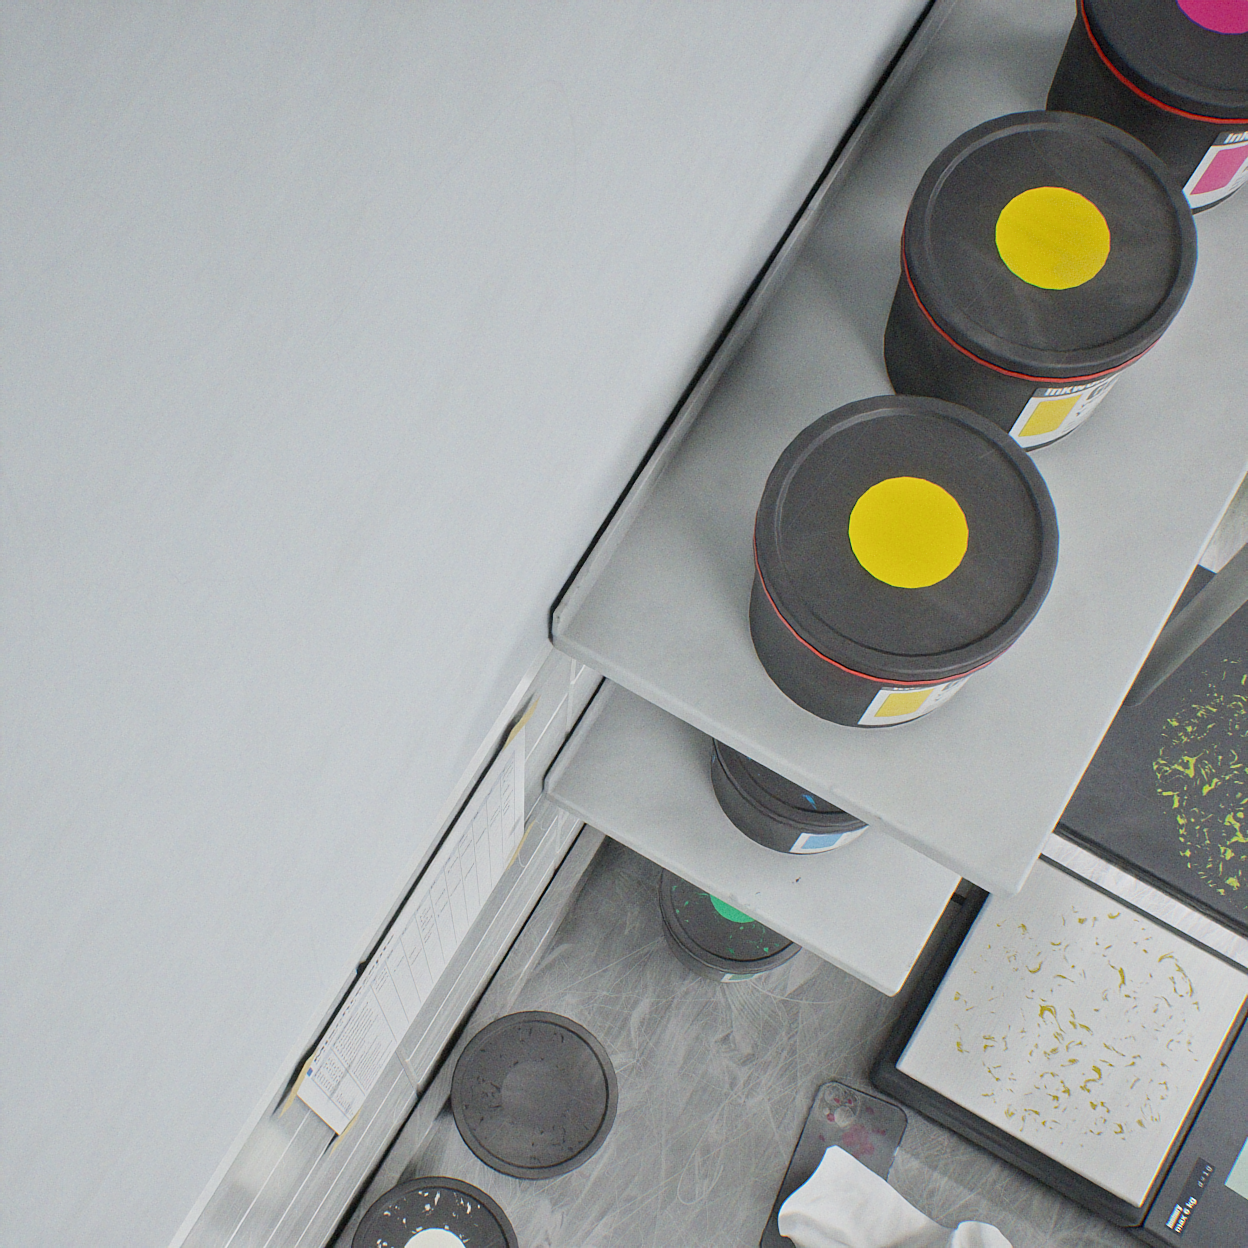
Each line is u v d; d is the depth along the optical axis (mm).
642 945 1749
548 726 1191
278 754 652
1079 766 987
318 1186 1347
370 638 683
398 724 799
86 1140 689
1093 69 992
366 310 501
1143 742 1781
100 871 544
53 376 363
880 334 1047
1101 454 1030
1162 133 988
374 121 439
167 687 513
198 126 363
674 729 1323
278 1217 1244
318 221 440
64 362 364
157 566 461
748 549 1016
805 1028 1730
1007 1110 1641
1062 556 1015
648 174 696
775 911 1292
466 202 528
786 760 988
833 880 1297
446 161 497
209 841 630
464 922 1287
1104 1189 1639
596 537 998
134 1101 725
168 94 346
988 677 999
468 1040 1658
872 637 883
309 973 908
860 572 890
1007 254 930
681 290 862
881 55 1018
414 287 526
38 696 437
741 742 994
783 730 992
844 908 1292
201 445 447
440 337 571
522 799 1229
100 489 409
